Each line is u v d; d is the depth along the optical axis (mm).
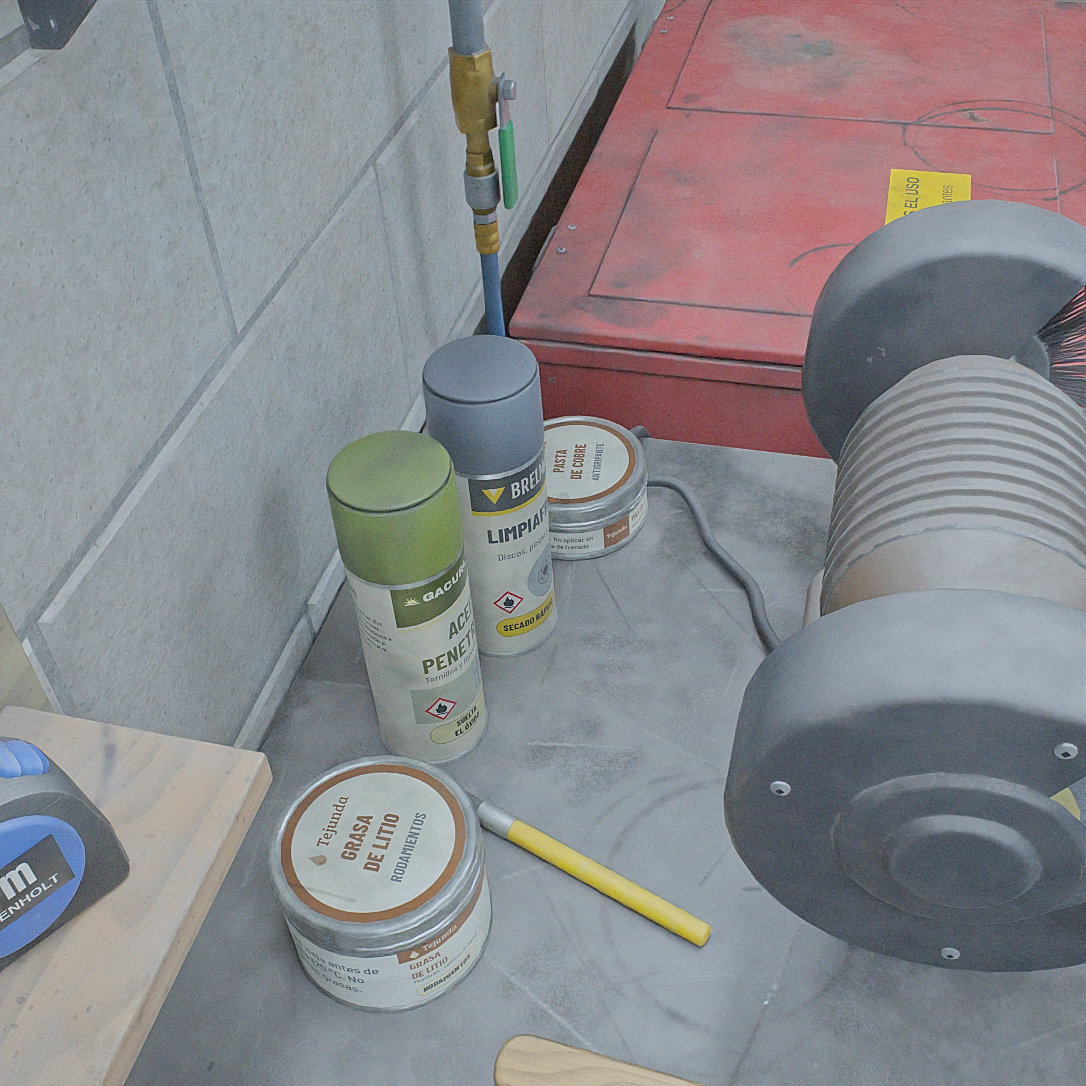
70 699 568
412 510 609
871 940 554
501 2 1035
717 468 920
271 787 734
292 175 708
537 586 770
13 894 378
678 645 798
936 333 686
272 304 711
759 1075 597
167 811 439
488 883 681
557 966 643
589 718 759
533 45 1144
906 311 681
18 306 492
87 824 392
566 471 855
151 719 635
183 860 424
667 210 1119
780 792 496
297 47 693
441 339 1001
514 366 684
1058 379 711
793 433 1014
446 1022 624
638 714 759
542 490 732
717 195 1134
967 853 481
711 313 1002
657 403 1028
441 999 633
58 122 500
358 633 820
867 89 1279
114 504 583
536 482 721
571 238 1098
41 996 390
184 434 632
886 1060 598
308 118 718
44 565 531
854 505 603
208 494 663
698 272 1042
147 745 461
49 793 376
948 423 590
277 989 642
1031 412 597
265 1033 625
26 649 528
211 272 636
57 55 493
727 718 753
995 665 443
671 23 1436
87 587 565
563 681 781
